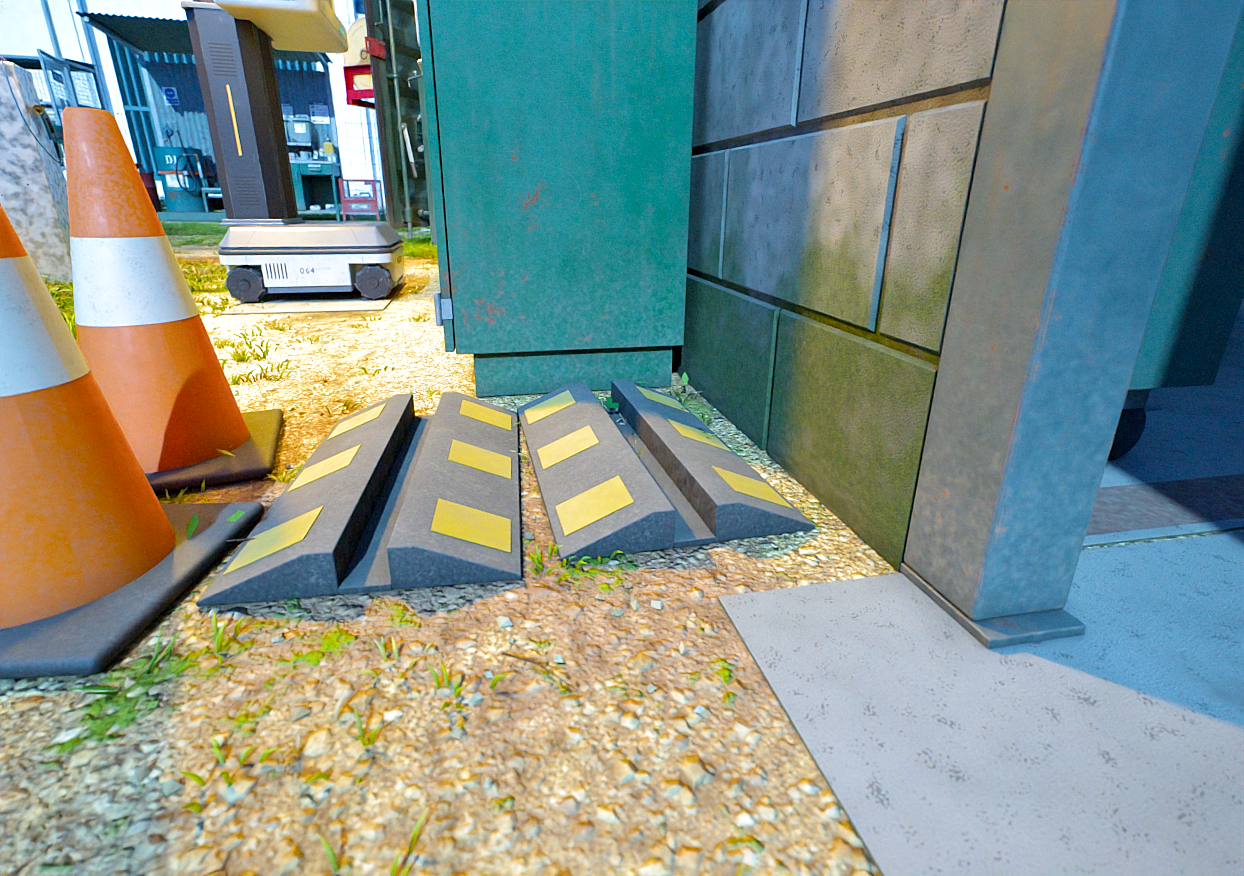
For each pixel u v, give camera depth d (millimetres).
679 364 1331
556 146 1050
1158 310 777
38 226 2530
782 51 808
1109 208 434
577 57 1014
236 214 2141
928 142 558
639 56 1033
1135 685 490
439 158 1019
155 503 629
